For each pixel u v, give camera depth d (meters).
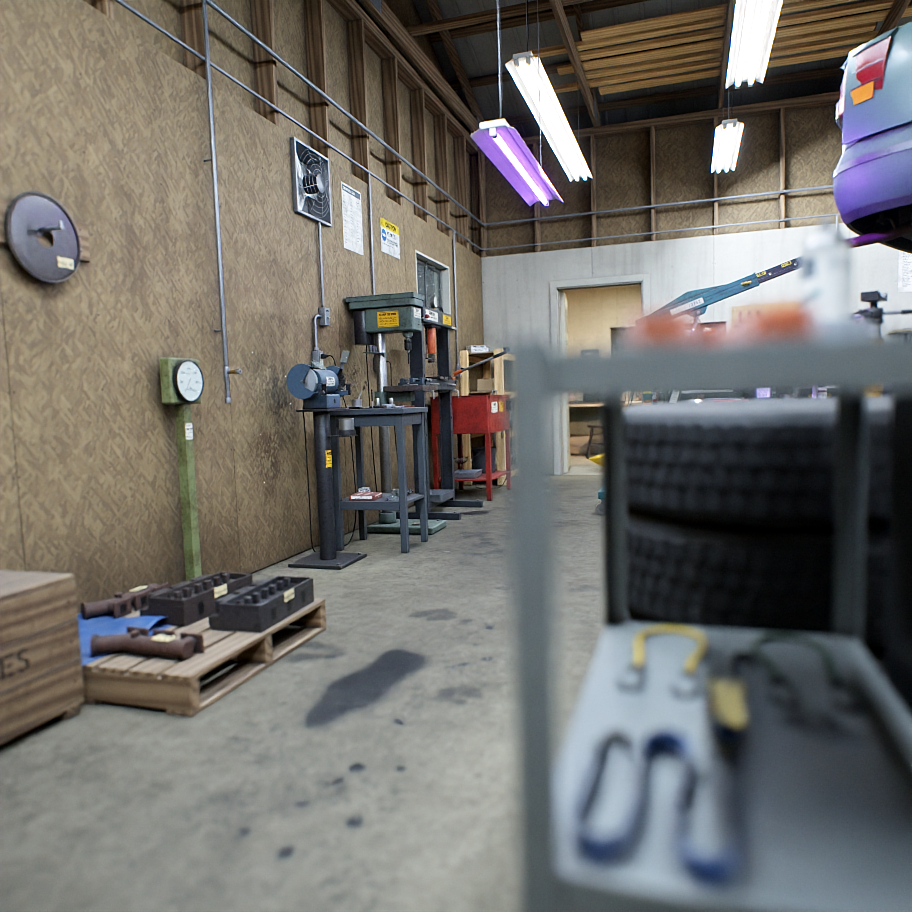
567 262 7.633
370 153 5.450
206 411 3.388
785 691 0.907
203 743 1.877
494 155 3.336
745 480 1.188
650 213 7.447
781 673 0.964
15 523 2.424
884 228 3.602
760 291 7.083
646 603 1.370
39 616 1.954
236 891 1.301
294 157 4.111
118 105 2.871
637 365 0.520
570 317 10.388
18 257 2.382
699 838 0.615
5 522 2.389
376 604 3.108
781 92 7.151
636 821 0.631
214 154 3.360
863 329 0.877
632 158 7.452
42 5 2.534
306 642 2.644
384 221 5.382
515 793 1.593
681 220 7.361
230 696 2.175
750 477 1.183
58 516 2.590
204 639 2.342
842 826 0.625
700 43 6.006
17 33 2.439
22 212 2.401
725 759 0.745
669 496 1.285
